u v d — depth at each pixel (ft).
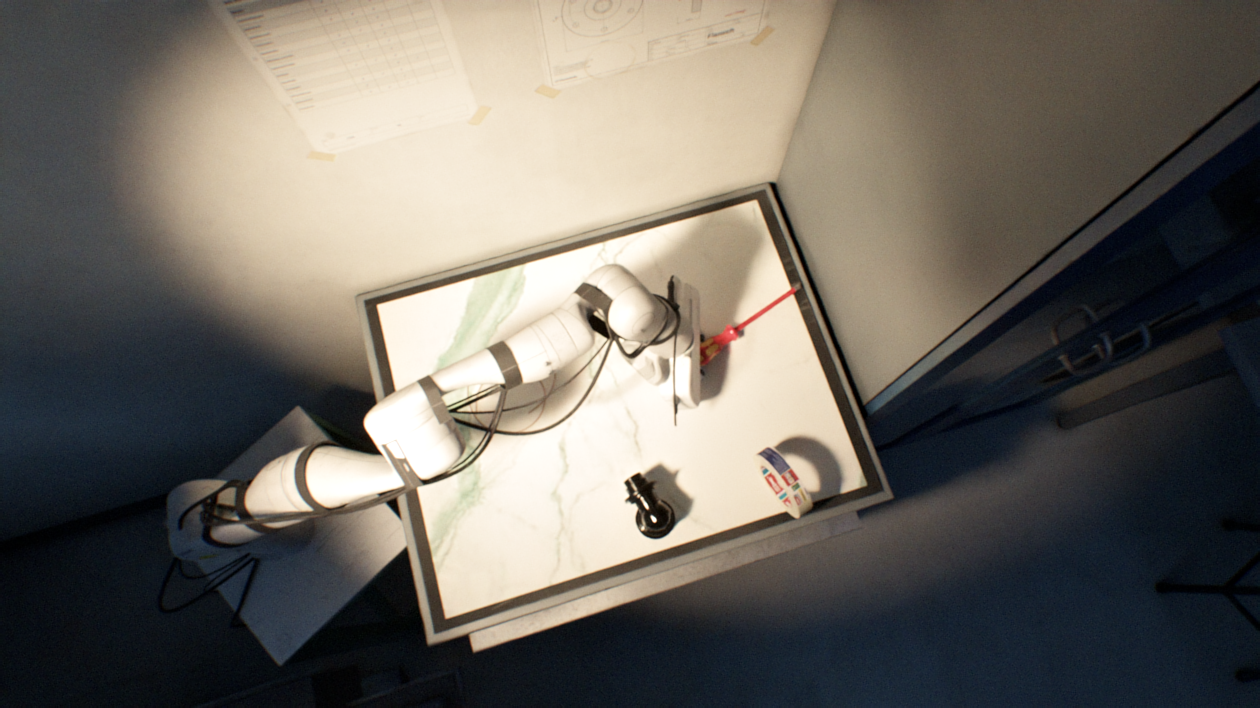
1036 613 7.068
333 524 4.624
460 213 3.994
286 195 3.417
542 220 4.325
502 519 4.076
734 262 4.511
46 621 7.034
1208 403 7.649
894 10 2.850
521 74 3.132
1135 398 6.399
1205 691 6.880
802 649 6.972
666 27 3.123
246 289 4.068
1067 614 7.066
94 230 3.252
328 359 5.252
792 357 4.342
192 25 2.455
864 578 7.154
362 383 5.873
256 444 4.765
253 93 2.798
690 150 4.094
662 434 4.211
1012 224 2.519
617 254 4.525
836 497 4.117
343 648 5.237
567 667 6.924
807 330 4.393
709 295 4.451
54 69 2.457
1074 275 2.474
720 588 7.125
